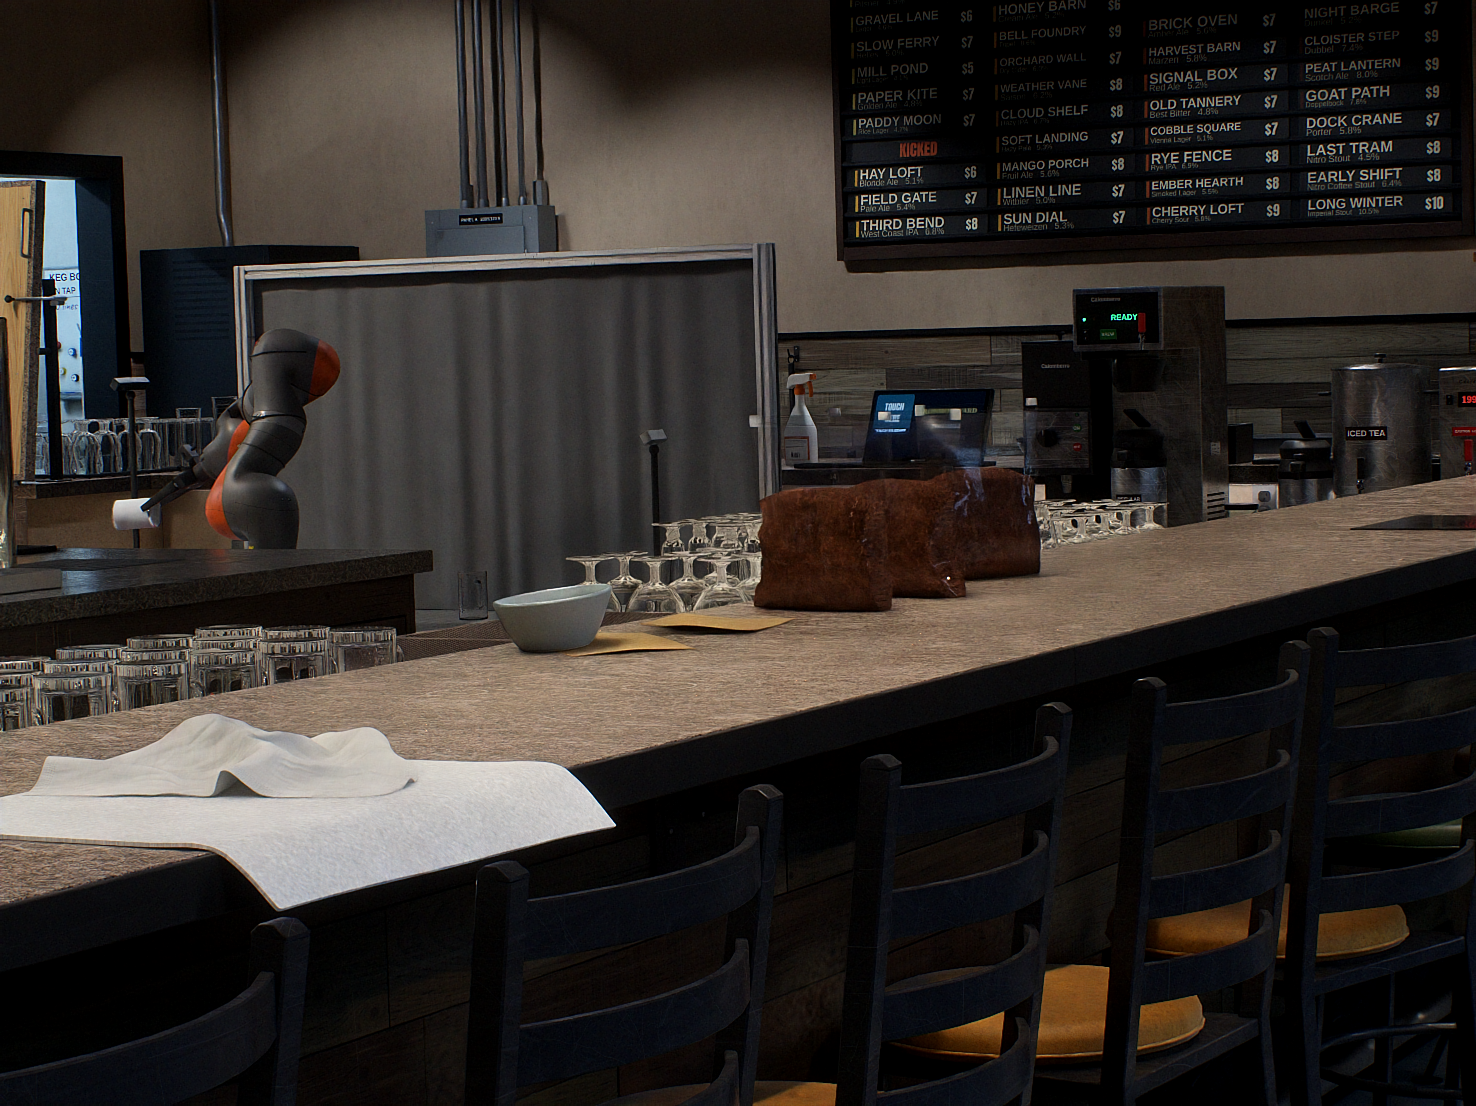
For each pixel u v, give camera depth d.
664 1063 3.858
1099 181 12.233
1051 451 9.080
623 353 9.401
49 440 10.489
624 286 9.387
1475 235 11.635
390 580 7.029
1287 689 3.945
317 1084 3.267
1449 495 7.297
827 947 4.216
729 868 2.761
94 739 3.429
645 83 13.118
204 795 2.928
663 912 2.667
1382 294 11.803
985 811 3.228
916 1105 3.222
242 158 14.035
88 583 6.375
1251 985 4.153
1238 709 3.838
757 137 12.906
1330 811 4.343
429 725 3.466
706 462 9.313
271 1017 2.288
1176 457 9.001
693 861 3.917
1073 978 4.151
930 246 12.538
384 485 9.829
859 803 3.129
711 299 9.266
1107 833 5.020
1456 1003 4.675
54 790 2.979
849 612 4.710
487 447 9.641
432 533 9.763
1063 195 12.297
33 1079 2.015
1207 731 3.802
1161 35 12.077
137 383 9.492
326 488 9.930
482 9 13.441
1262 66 11.916
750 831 2.901
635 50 13.129
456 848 2.844
